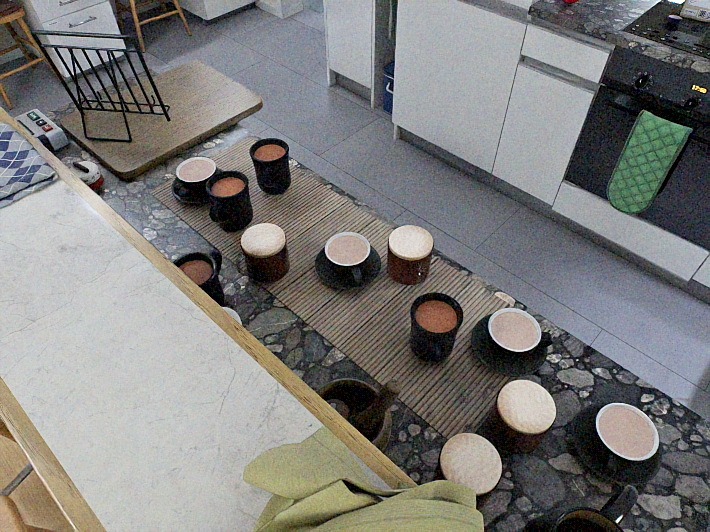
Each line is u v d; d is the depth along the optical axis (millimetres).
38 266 713
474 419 848
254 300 1012
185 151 1320
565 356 927
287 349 939
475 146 2431
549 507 762
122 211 1178
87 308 666
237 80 3253
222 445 549
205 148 1328
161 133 1334
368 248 1011
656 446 757
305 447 533
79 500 515
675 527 744
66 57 3103
